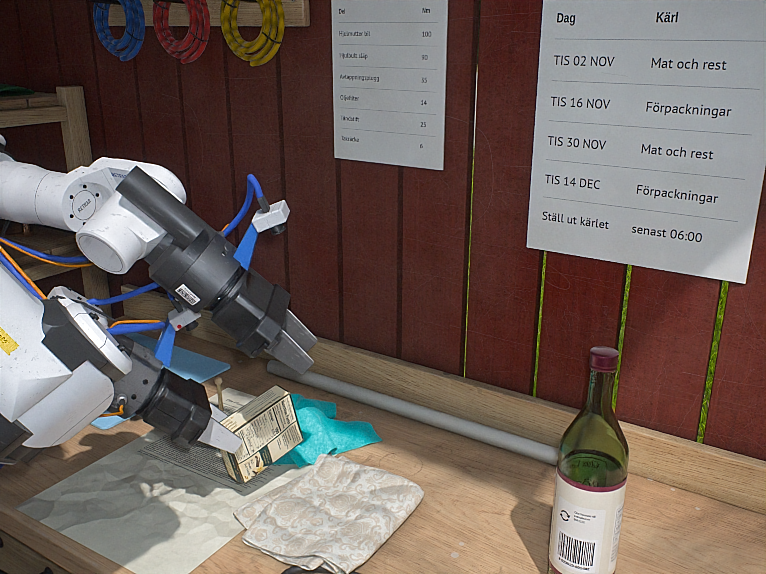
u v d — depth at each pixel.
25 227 1.700
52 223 0.855
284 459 1.119
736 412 1.002
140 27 1.350
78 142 1.587
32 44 1.632
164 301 1.589
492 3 1.033
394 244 1.239
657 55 0.930
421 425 1.220
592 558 0.815
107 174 0.851
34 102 1.523
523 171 1.076
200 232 0.790
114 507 1.009
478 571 0.893
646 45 0.934
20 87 1.574
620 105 0.972
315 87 1.240
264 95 1.306
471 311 1.191
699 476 1.032
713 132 0.919
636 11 0.929
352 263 1.301
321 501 0.996
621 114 0.974
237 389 1.340
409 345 1.281
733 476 1.006
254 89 1.315
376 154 1.205
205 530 0.963
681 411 1.044
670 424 1.058
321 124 1.254
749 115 0.892
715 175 0.931
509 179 1.091
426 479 1.074
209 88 1.375
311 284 1.368
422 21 1.095
